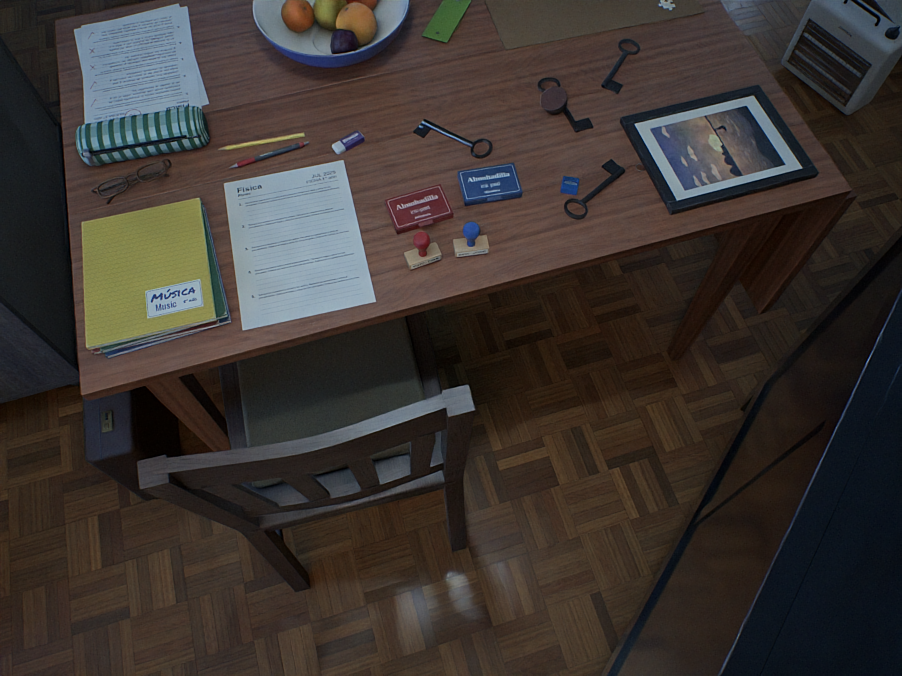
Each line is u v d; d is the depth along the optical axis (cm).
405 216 119.9
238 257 117.8
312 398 135.8
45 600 164.6
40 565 168.2
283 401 135.5
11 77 182.3
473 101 133.8
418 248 112.6
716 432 183.7
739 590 90.4
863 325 110.9
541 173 126.0
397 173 126.0
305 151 128.2
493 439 182.7
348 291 114.9
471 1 145.2
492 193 122.1
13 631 161.6
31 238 166.0
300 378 137.7
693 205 121.3
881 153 226.4
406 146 128.8
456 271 116.7
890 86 239.8
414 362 139.6
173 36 141.6
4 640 160.7
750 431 155.3
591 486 177.2
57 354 160.4
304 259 117.7
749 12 256.3
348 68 137.7
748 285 165.0
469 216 121.7
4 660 158.8
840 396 94.8
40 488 176.6
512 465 179.6
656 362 192.7
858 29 213.5
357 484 118.8
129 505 174.8
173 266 112.8
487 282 115.7
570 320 198.6
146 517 173.5
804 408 116.7
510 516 173.8
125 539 171.1
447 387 189.3
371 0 136.7
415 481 131.3
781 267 150.9
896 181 221.2
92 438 149.6
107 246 114.5
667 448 181.7
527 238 119.7
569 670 158.2
